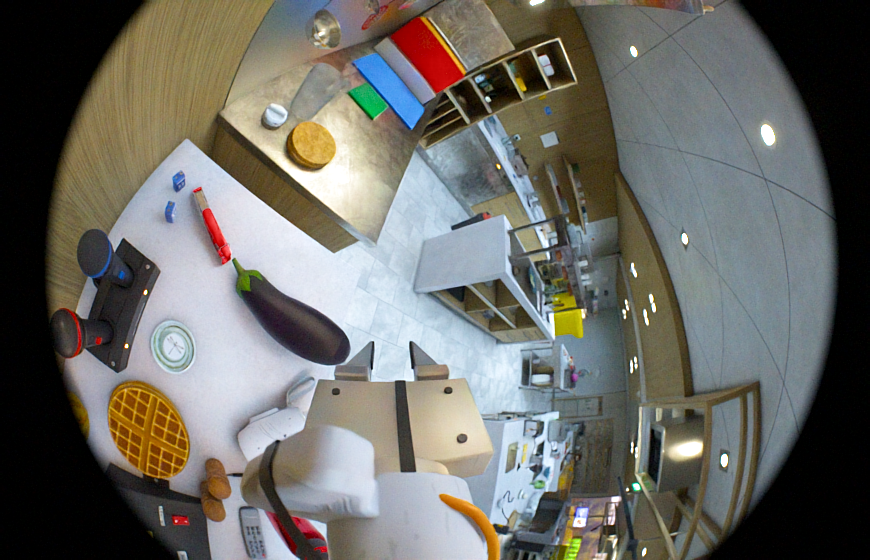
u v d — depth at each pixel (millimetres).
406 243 2269
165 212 214
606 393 5622
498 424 1229
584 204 3686
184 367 217
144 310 178
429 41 884
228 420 261
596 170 3055
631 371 4065
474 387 2730
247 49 224
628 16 655
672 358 1636
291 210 652
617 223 3850
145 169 170
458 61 1135
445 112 2309
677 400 1288
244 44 205
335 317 548
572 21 1400
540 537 2464
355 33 630
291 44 353
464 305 2656
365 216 704
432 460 97
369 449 58
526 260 2348
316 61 587
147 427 101
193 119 241
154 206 210
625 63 1156
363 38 773
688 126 791
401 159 922
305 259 511
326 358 394
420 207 2595
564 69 1763
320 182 581
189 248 279
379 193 776
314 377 456
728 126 420
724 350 755
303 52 456
